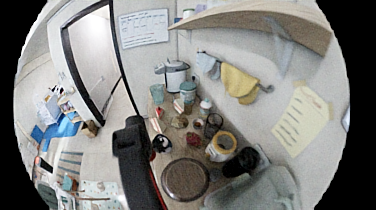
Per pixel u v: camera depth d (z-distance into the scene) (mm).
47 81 1238
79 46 935
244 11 93
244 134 403
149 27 904
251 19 122
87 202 390
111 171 959
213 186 339
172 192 249
